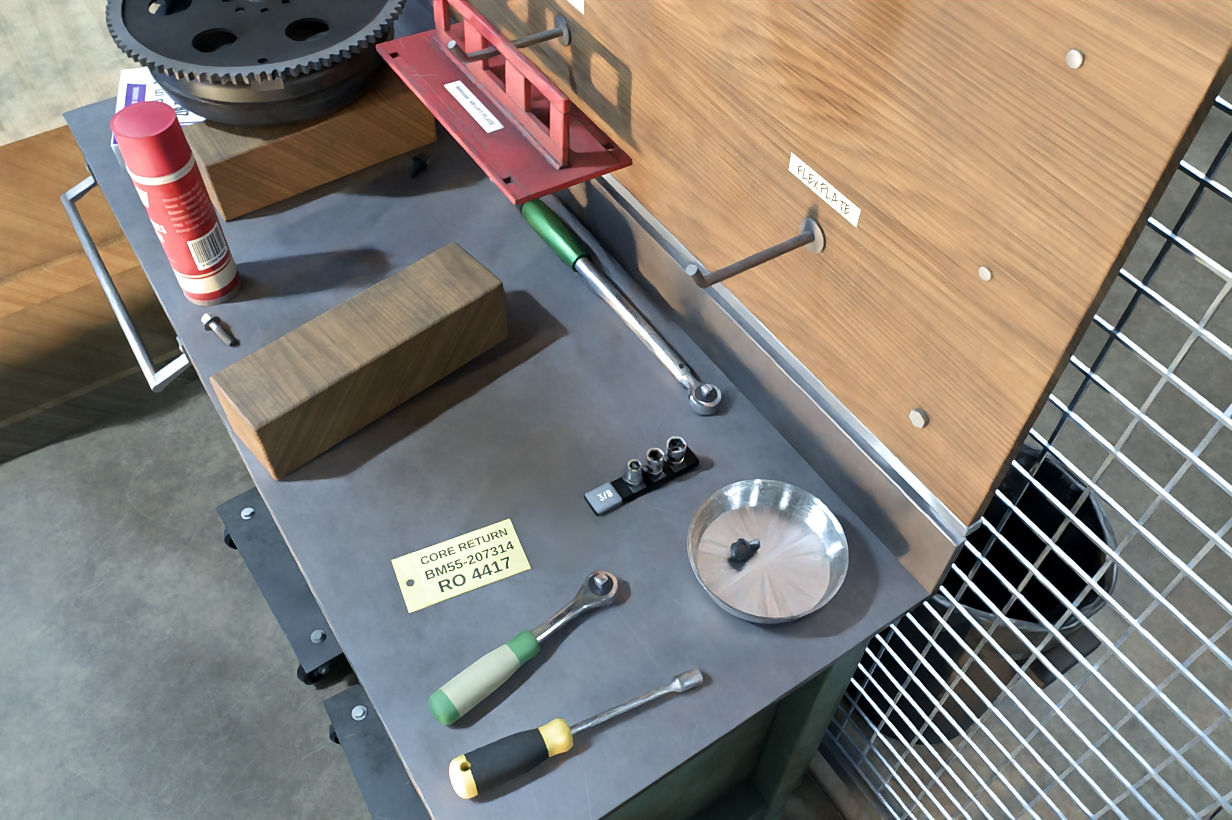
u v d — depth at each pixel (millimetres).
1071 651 994
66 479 2029
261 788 1660
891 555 979
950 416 811
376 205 1282
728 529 980
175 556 1925
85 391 2050
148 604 1862
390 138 1316
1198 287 2425
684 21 888
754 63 829
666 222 1077
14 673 1775
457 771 813
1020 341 709
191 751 1696
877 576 964
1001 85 627
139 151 998
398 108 1292
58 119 1669
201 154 1200
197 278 1134
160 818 1628
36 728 1715
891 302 813
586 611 937
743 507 996
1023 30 596
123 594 1874
